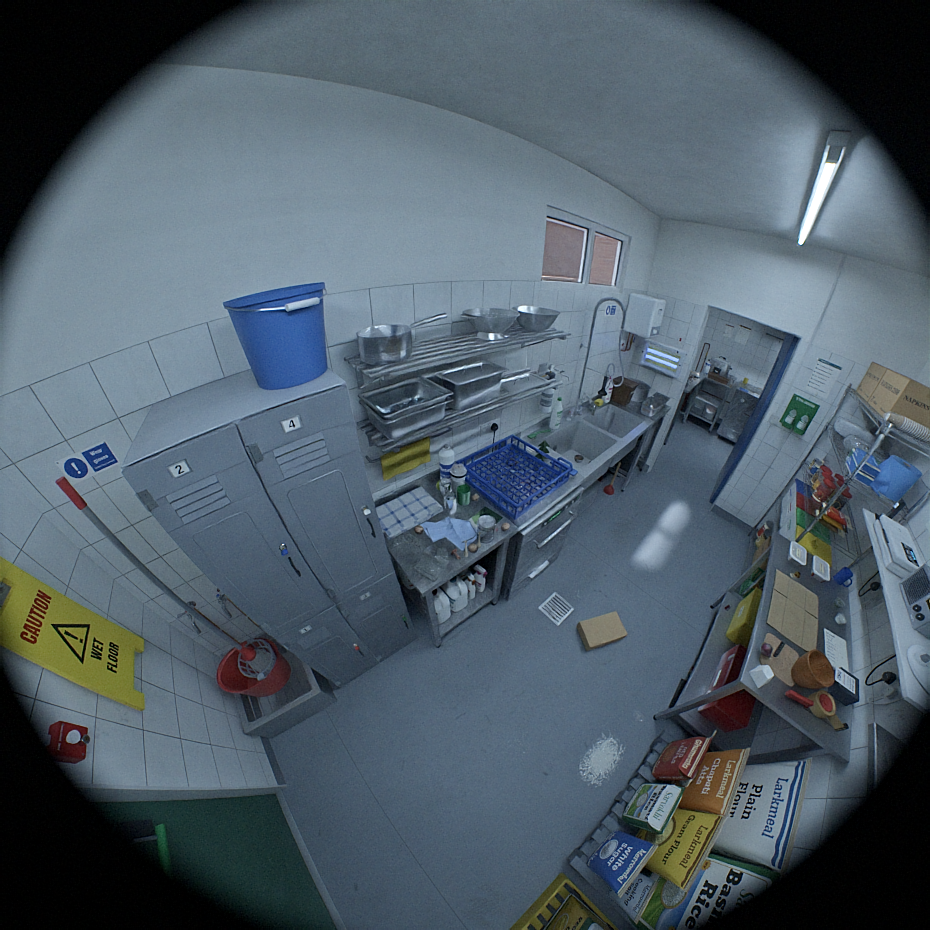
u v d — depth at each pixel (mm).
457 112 783
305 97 510
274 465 692
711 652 1430
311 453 754
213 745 765
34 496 469
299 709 1220
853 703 583
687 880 452
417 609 2015
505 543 1583
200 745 700
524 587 2130
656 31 296
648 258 2265
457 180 974
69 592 506
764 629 968
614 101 600
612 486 3159
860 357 1309
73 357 459
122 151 324
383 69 498
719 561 2293
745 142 589
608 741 1284
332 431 767
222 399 681
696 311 2261
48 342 395
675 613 1935
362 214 849
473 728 1386
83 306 431
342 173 723
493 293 1419
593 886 642
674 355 2603
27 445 425
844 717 580
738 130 542
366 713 1409
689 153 810
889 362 1149
